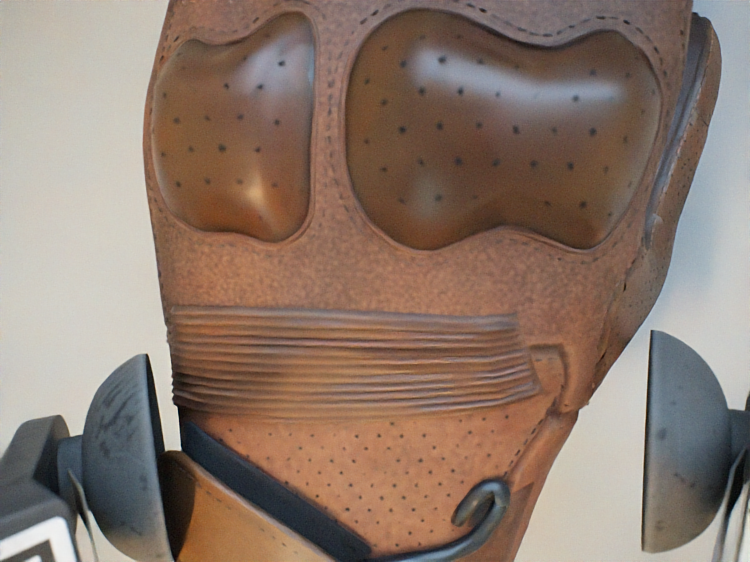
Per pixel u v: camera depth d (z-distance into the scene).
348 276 0.090
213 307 0.096
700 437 0.085
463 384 0.090
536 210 0.083
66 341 0.155
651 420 0.086
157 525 0.089
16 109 0.155
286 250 0.090
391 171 0.081
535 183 0.079
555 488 0.146
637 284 0.102
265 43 0.083
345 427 0.096
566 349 0.094
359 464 0.097
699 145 0.122
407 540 0.099
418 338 0.089
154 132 0.088
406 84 0.077
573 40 0.084
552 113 0.077
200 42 0.094
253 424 0.099
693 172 0.123
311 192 0.087
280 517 0.100
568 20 0.084
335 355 0.091
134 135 0.153
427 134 0.077
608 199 0.082
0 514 0.072
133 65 0.152
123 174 0.153
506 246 0.087
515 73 0.077
